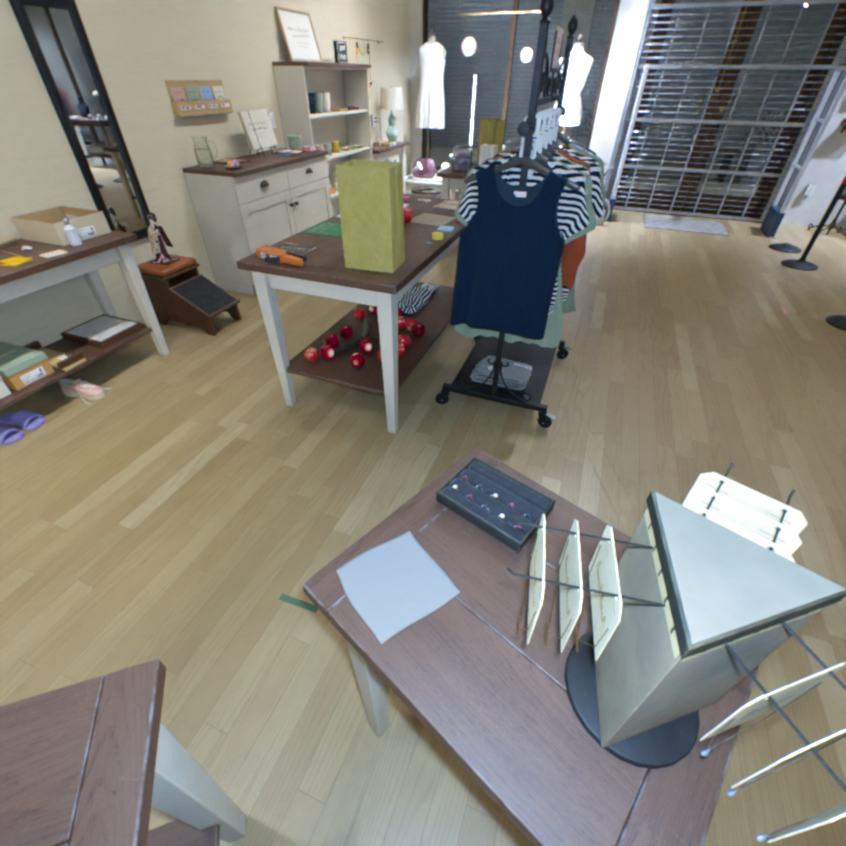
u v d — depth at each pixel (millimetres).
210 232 3381
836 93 4553
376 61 5142
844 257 4457
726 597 403
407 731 1215
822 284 3870
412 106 6195
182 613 1477
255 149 3480
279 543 1699
